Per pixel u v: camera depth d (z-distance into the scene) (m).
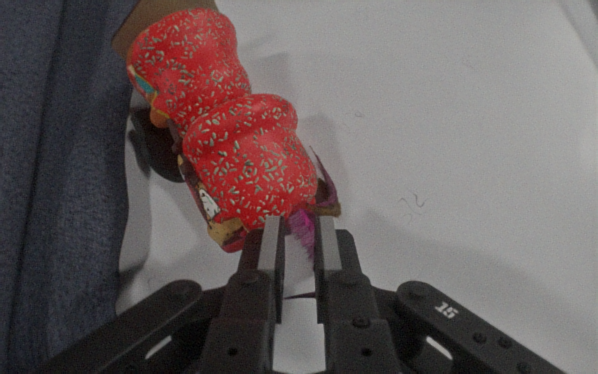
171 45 0.152
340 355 0.068
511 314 0.166
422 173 0.196
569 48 0.224
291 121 0.162
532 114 0.205
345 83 0.219
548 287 0.168
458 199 0.189
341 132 0.207
